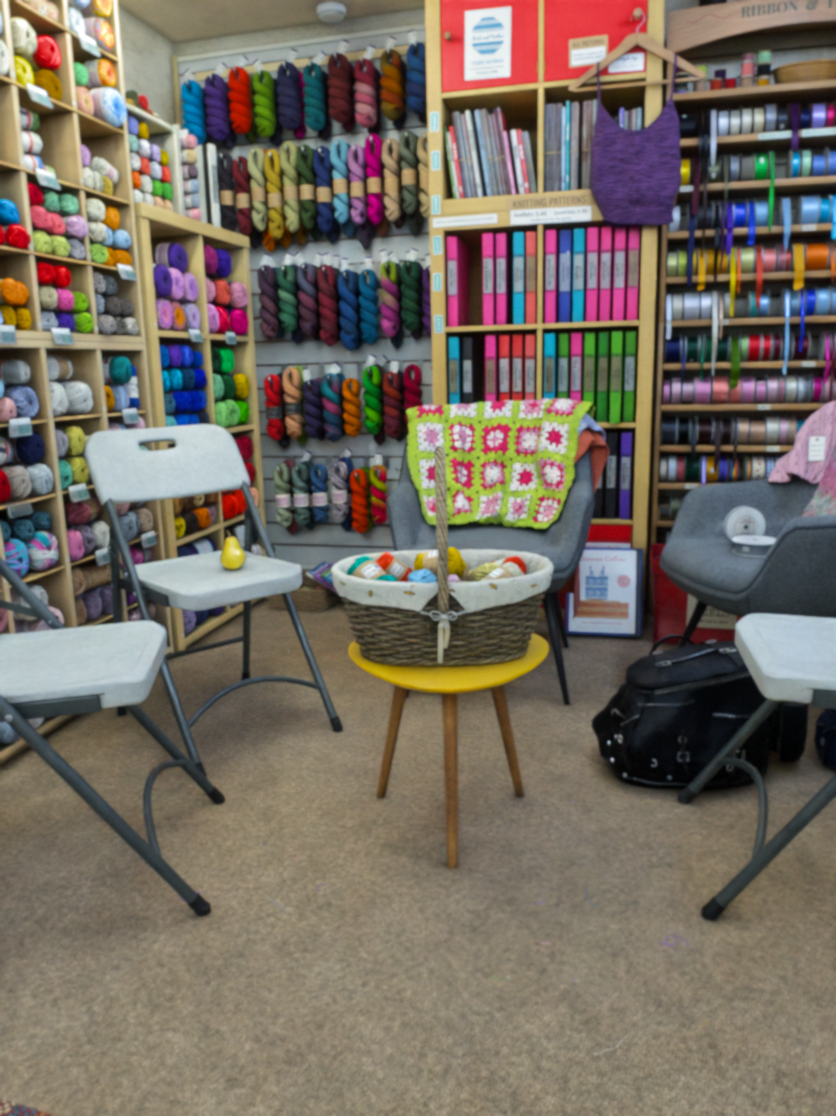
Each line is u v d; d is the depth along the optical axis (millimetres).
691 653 1953
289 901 1531
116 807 1881
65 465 2289
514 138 2833
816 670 1392
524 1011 1251
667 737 1849
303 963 1367
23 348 2172
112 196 2534
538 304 2921
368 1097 1107
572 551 2291
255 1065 1164
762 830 1464
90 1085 1134
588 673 2629
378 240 3378
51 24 2158
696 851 1652
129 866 1652
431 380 3453
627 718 1886
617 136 2708
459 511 2631
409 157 3124
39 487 2178
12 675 1506
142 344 2616
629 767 1885
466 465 2734
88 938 1439
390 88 3074
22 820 1833
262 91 3191
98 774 2041
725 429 3063
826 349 2899
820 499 2343
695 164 2884
